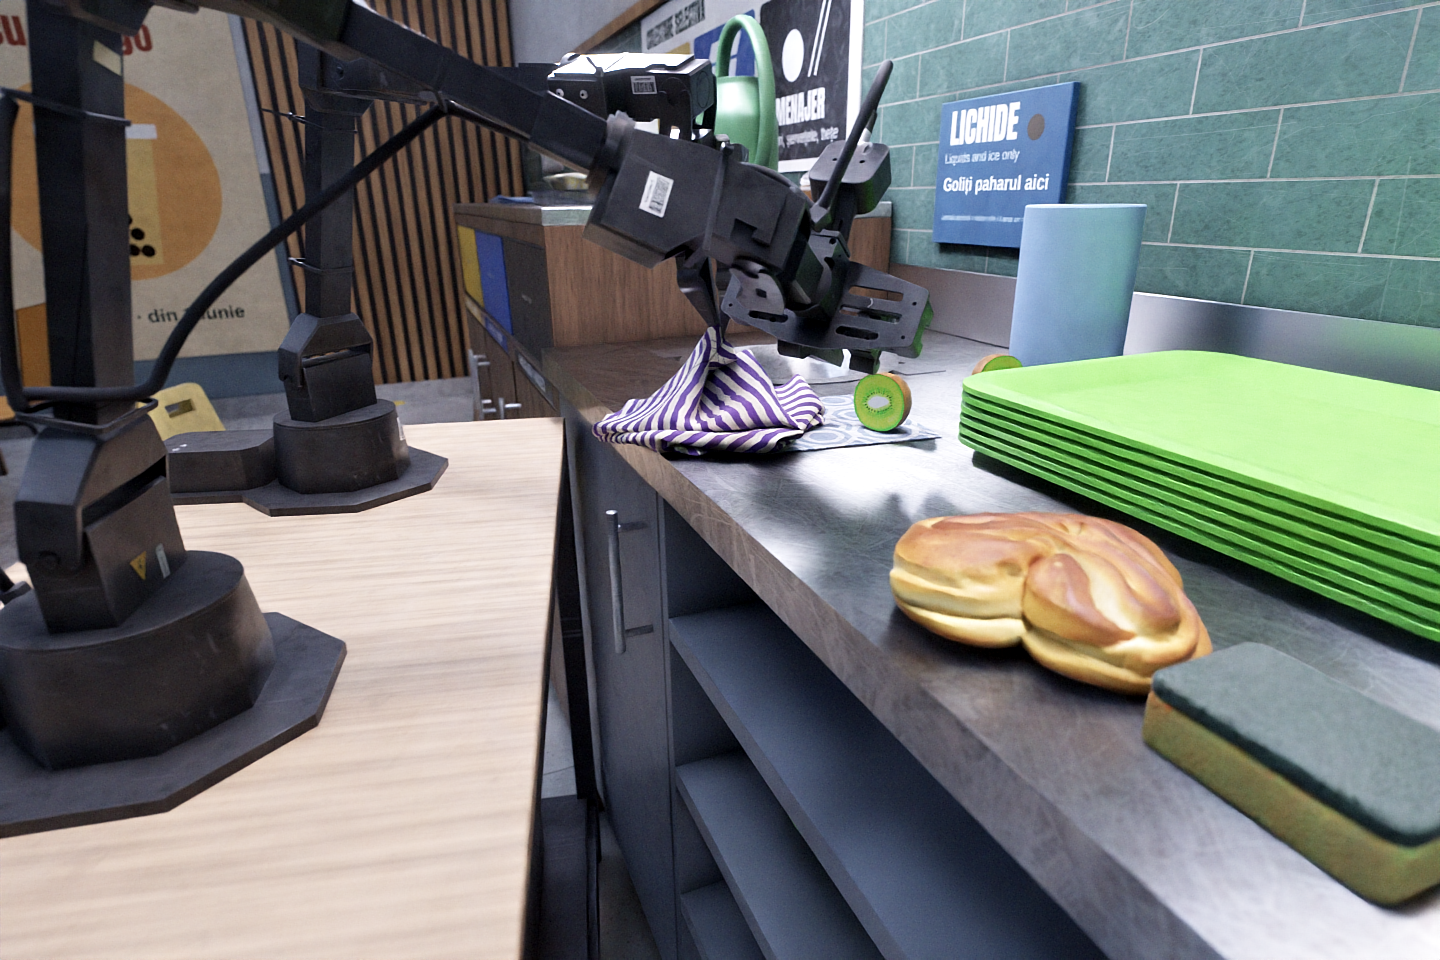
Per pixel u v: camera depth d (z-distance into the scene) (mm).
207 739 456
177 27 3740
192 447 845
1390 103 684
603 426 759
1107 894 276
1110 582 371
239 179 4016
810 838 562
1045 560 387
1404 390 614
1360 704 296
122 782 423
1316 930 242
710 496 599
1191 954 246
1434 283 674
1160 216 900
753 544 528
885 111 1342
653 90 610
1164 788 301
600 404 884
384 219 4312
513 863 380
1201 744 298
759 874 749
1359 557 397
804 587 465
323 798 422
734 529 557
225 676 467
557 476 906
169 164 3889
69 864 382
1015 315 890
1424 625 373
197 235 4022
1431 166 664
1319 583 414
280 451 838
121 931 347
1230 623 414
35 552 405
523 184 4541
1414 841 239
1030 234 845
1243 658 326
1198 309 865
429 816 409
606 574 1086
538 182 4209
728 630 801
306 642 555
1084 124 977
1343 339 737
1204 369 746
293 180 4096
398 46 387
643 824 1099
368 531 762
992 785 327
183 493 842
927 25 1214
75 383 410
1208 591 448
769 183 448
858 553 501
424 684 521
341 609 617
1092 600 355
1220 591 448
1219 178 831
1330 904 251
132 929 348
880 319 566
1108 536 405
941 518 446
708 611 838
